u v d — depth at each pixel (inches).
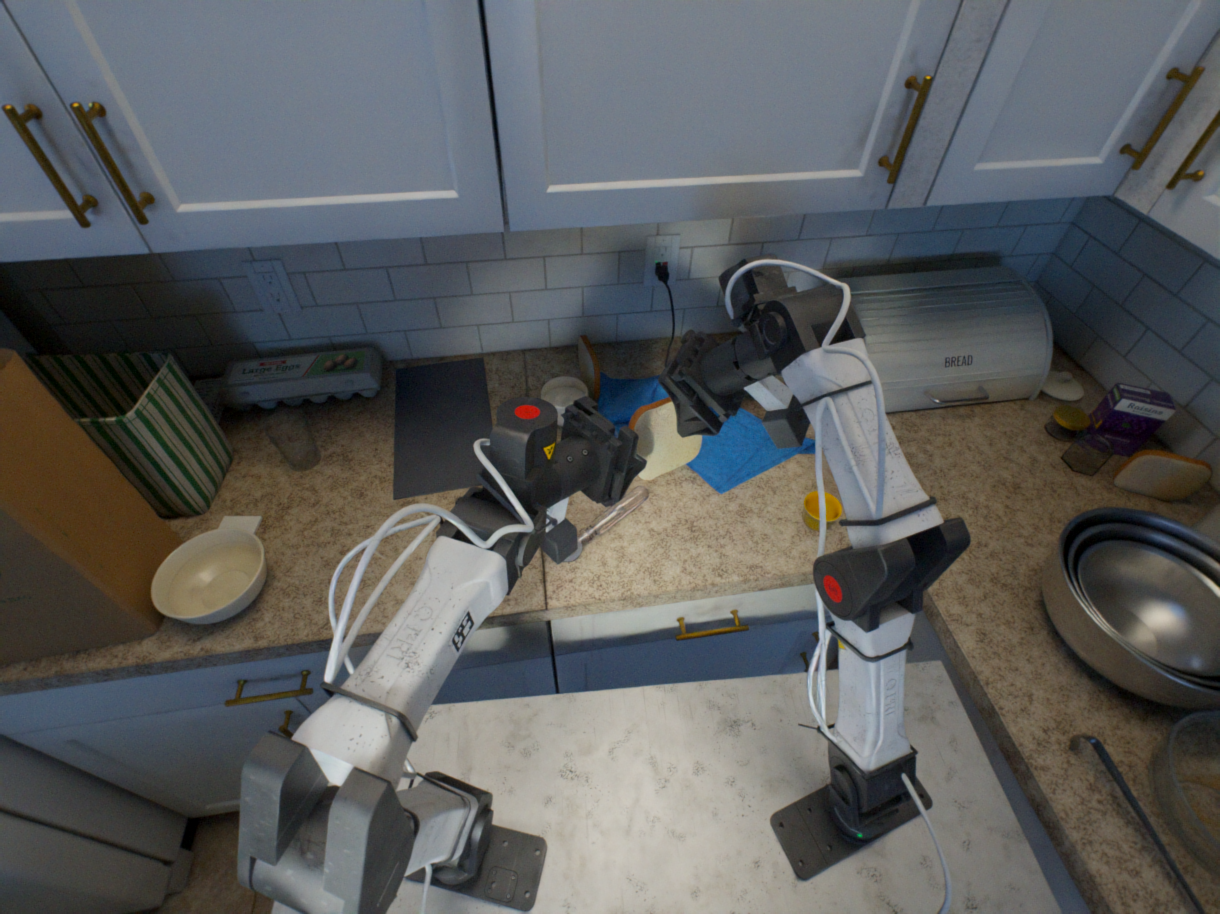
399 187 29.07
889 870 27.57
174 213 28.02
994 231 51.49
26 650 32.46
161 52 23.85
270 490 41.70
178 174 27.14
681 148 29.84
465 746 30.89
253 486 41.91
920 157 31.85
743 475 43.17
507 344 52.10
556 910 26.37
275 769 14.17
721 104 28.62
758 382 26.61
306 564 37.71
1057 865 29.60
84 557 29.60
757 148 30.44
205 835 57.55
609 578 37.40
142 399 34.30
